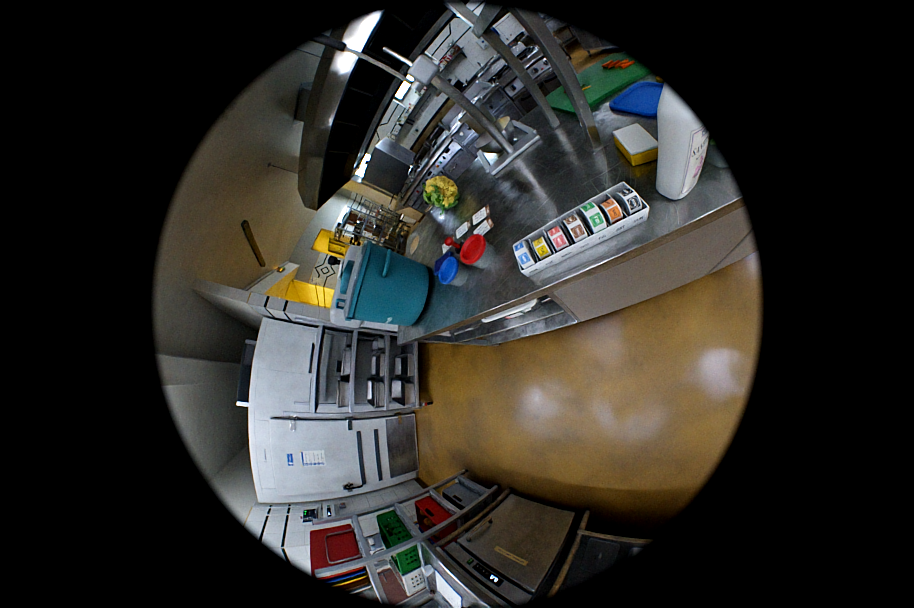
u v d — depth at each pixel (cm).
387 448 166.9
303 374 142.0
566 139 26.4
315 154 101.8
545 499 63.4
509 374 121.4
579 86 9.9
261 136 59.3
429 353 218.3
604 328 76.2
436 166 165.2
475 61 144.5
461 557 28.4
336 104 64.4
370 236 509.5
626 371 60.6
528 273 30.6
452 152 148.1
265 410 94.2
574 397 79.9
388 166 236.2
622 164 16.6
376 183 265.0
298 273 320.2
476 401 139.3
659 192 11.9
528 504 61.5
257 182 97.2
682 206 9.4
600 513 34.7
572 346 89.9
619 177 17.5
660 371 45.6
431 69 16.5
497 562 23.6
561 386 88.5
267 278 204.9
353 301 45.7
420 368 229.5
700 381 26.4
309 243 356.5
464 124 119.5
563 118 26.5
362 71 62.1
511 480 88.0
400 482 157.2
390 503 69.0
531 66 52.6
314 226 375.5
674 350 41.8
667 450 27.6
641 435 42.2
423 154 190.5
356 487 112.5
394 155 221.0
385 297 52.0
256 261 164.6
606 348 72.9
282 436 92.5
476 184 55.6
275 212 173.5
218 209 55.5
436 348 207.7
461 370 164.1
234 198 71.8
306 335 159.4
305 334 158.8
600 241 20.8
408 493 137.4
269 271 220.0
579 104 13.0
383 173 247.8
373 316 54.4
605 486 42.8
